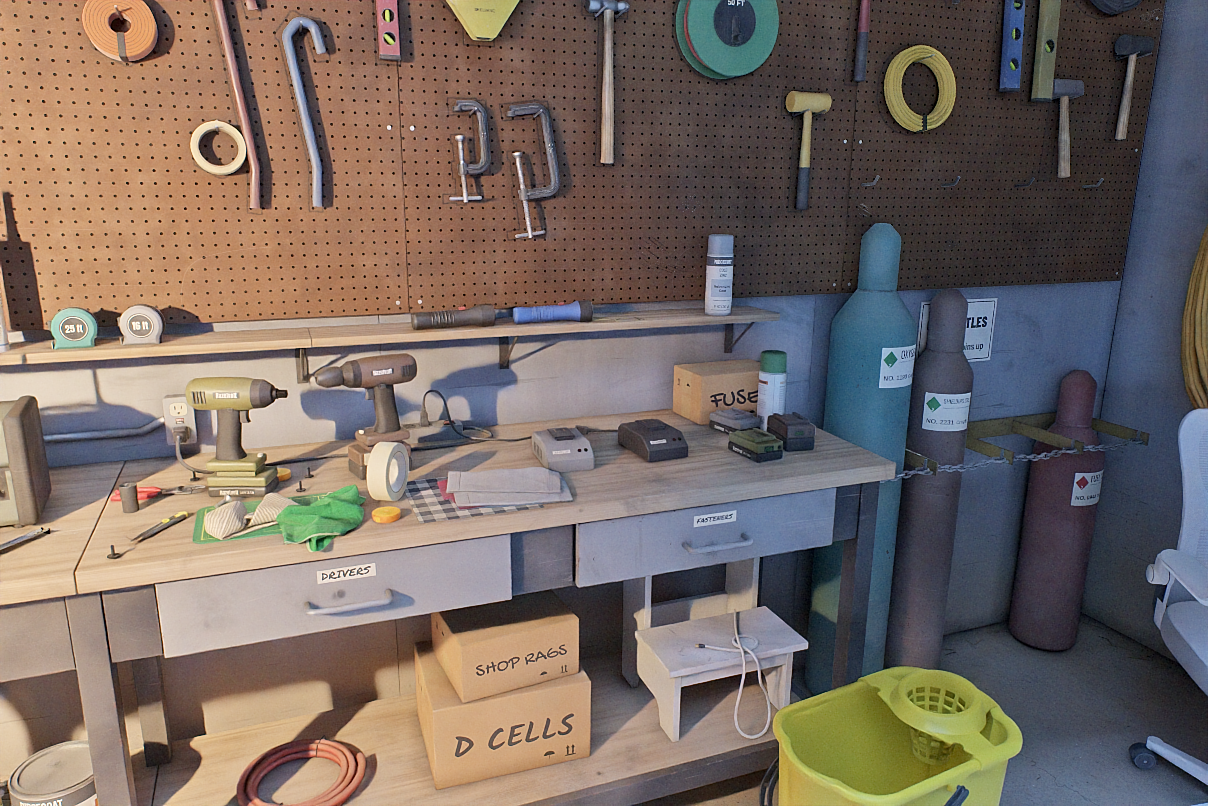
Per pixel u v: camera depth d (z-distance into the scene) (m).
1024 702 2.607
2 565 1.371
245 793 1.854
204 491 1.702
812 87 2.261
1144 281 2.807
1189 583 1.917
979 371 2.743
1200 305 2.488
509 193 2.034
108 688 1.437
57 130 1.681
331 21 1.812
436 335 1.913
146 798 1.854
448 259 2.018
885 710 1.993
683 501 1.733
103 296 1.777
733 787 2.229
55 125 1.678
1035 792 2.221
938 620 2.665
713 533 1.793
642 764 1.976
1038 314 2.779
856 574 1.990
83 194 1.722
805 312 2.448
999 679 2.727
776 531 1.852
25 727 1.943
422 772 1.943
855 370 2.330
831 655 2.545
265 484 1.665
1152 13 2.625
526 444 2.025
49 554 1.412
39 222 1.706
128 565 1.376
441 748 1.864
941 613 2.666
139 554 1.415
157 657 1.914
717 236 2.138
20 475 1.482
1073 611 2.852
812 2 2.204
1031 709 2.572
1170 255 2.719
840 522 1.941
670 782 1.952
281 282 1.896
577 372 2.234
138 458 1.897
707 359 2.367
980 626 3.027
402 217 1.958
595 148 2.085
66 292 1.751
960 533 2.883
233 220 1.832
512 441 2.041
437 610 1.604
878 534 2.429
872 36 2.290
